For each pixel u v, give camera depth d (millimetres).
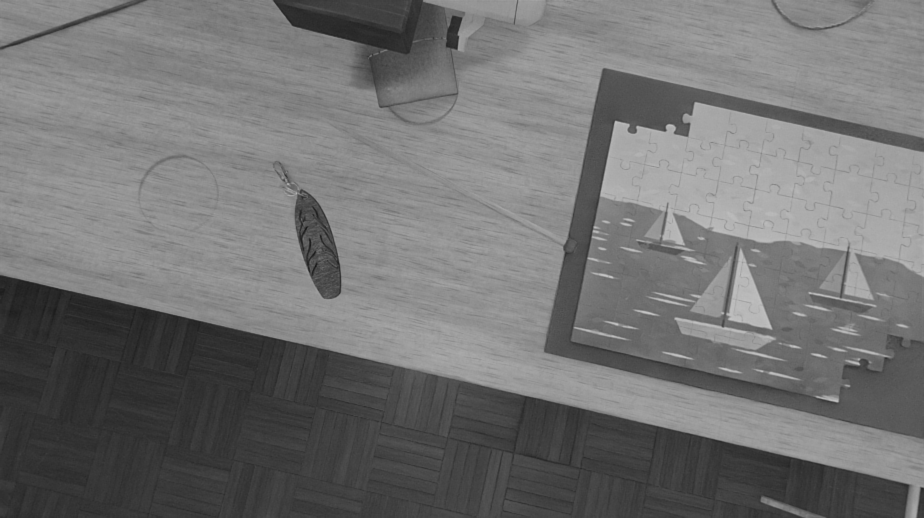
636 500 1167
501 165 483
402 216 478
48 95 487
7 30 492
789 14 498
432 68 397
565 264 470
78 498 1161
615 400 463
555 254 475
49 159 481
